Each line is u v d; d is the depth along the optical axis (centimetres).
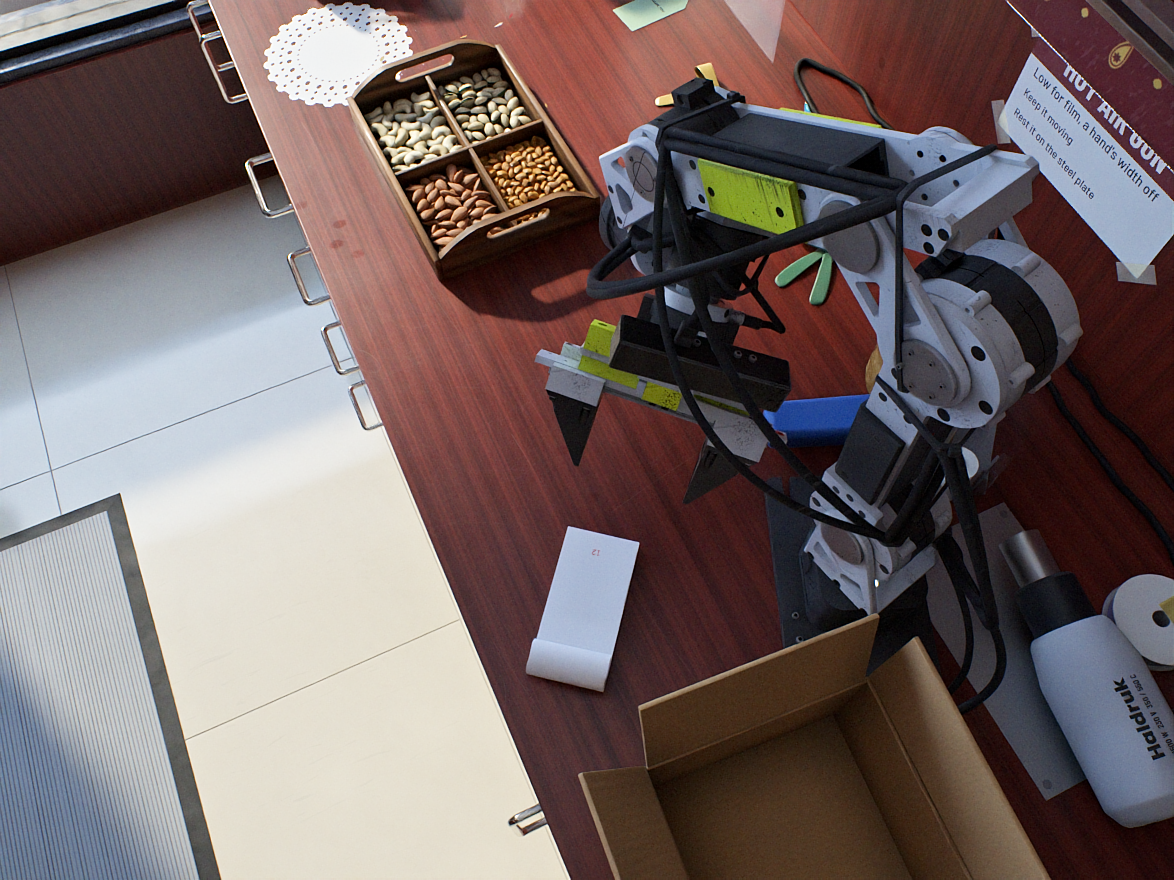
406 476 90.5
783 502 62.3
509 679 81.7
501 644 83.1
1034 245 96.4
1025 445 91.7
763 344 97.0
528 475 90.5
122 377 198.3
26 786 161.2
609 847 57.2
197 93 197.2
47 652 171.6
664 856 62.2
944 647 82.8
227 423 193.3
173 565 179.6
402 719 166.6
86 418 194.0
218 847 157.3
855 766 78.0
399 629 173.8
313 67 115.2
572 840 75.9
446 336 97.6
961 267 50.6
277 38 117.5
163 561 179.9
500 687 81.4
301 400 195.7
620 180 67.7
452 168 104.7
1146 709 72.5
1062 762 78.3
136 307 206.3
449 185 103.9
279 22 118.8
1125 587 83.1
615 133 110.2
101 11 182.9
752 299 99.6
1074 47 65.7
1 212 200.4
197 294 207.8
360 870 155.6
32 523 183.5
